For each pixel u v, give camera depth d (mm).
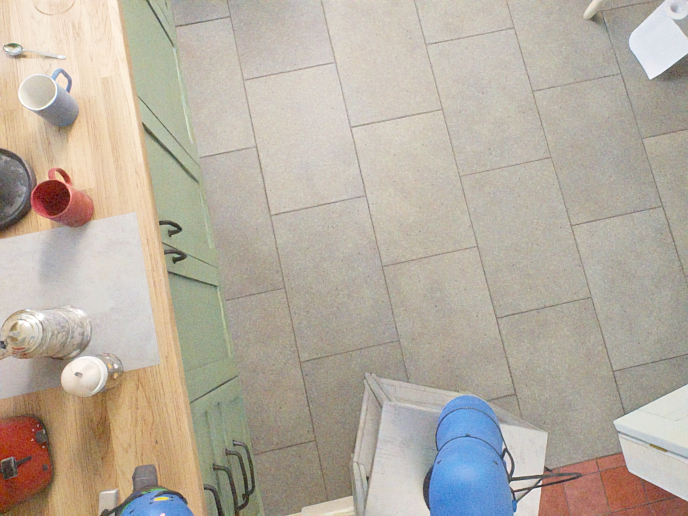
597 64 2156
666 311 2005
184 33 2137
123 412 1036
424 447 1206
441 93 2121
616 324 1994
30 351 906
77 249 1083
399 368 1952
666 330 1994
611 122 2118
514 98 2124
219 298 1786
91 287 1072
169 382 1047
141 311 1066
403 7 2175
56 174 1107
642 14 2194
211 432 1324
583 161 2090
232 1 2163
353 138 2088
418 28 2162
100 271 1077
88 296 1069
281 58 2130
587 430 1932
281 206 2036
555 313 1996
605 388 1957
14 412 1032
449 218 2043
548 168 2082
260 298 1980
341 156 2072
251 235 2016
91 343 1055
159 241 1108
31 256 1079
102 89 1138
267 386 1932
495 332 1980
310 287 1991
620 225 2053
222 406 1493
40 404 1035
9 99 1130
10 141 1116
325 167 2064
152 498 719
